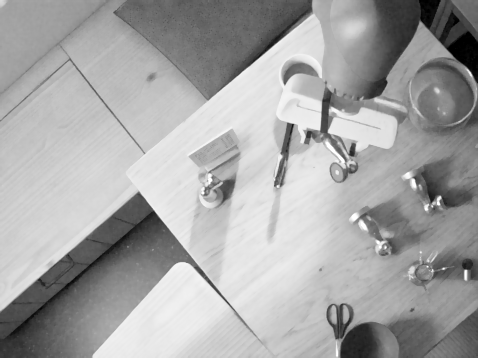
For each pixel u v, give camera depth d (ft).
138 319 6.248
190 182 5.391
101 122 6.513
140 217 7.494
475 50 7.764
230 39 6.237
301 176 5.319
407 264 5.163
